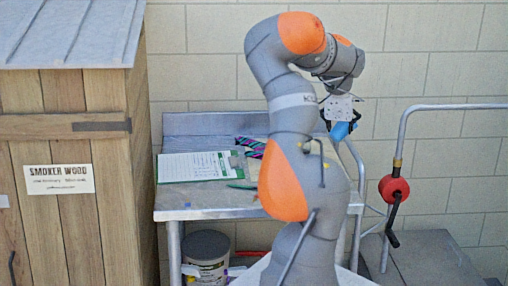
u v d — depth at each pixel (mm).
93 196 1688
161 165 2030
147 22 2136
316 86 2308
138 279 1830
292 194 1343
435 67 2323
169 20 2140
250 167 2037
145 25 2140
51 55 1503
